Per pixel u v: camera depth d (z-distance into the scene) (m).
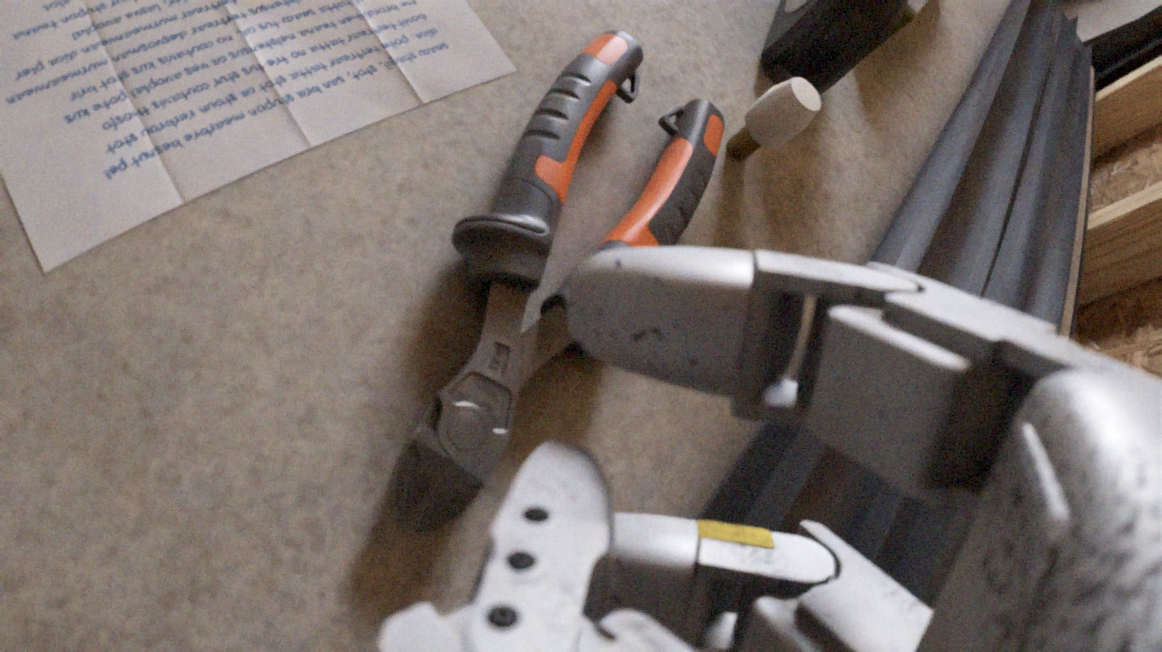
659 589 0.117
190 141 0.164
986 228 0.351
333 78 0.191
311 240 0.173
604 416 0.198
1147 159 0.651
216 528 0.139
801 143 0.294
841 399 0.089
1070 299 0.411
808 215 0.278
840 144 0.311
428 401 0.174
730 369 0.100
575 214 0.218
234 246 0.162
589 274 0.108
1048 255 0.394
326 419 0.160
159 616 0.126
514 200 0.185
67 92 0.149
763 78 0.298
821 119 0.311
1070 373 0.058
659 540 0.122
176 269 0.153
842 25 0.260
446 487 0.154
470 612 0.066
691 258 0.105
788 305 0.109
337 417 0.161
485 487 0.174
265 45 0.183
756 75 0.296
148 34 0.166
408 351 0.176
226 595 0.135
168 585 0.130
